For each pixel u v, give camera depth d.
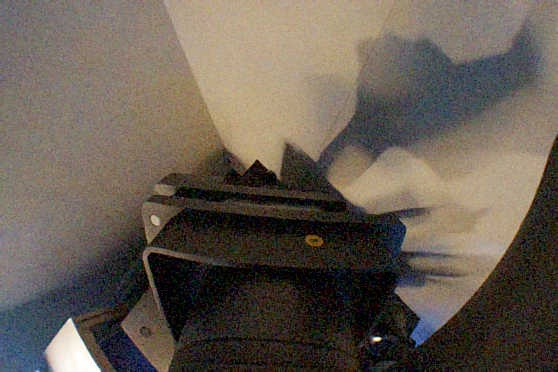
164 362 0.247
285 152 0.427
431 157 0.148
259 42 0.218
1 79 0.076
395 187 0.223
